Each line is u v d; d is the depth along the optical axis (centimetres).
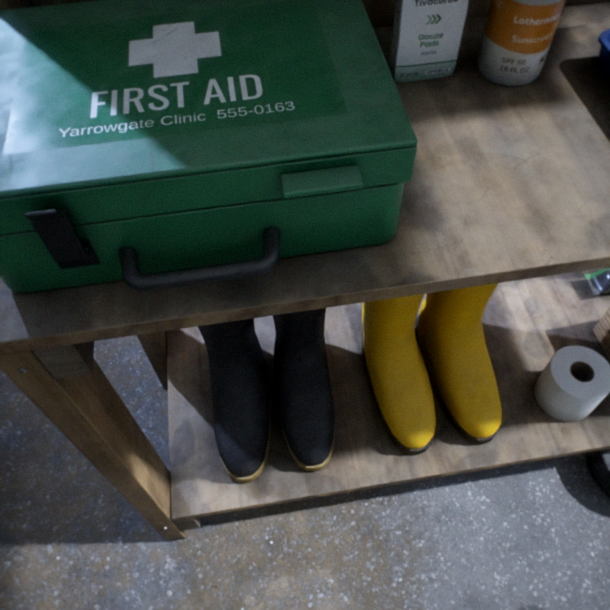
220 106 45.5
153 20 52.7
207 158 42.2
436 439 107.7
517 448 106.4
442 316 104.0
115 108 45.6
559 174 56.9
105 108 45.7
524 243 52.1
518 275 51.3
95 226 44.7
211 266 46.2
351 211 47.8
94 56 49.7
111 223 44.7
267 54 49.3
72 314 49.0
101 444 71.3
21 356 53.1
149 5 54.2
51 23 52.8
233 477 102.4
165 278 45.6
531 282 127.4
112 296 49.9
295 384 103.4
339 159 43.0
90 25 52.4
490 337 119.8
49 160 42.5
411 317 99.2
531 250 51.7
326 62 48.4
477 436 104.6
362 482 103.6
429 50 63.0
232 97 46.1
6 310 49.4
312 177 42.8
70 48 50.5
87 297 49.9
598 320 121.5
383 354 104.7
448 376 105.9
